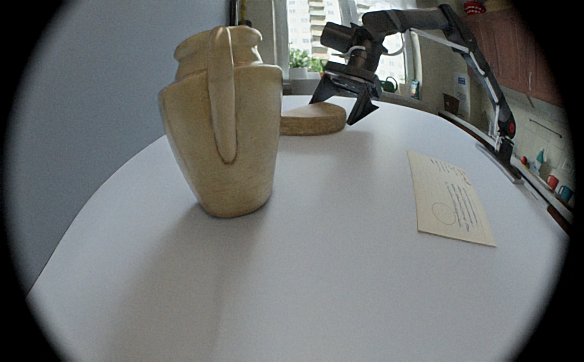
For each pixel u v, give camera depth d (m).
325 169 0.160
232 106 0.057
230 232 0.101
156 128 0.305
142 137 0.264
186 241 0.093
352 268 0.077
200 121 0.069
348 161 0.172
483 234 0.062
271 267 0.081
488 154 0.204
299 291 0.069
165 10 0.162
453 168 0.155
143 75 0.215
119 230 0.091
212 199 0.098
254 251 0.090
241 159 0.087
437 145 0.227
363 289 0.066
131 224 0.099
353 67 0.256
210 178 0.088
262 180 0.105
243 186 0.097
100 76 0.096
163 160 0.203
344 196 0.126
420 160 0.172
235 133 0.073
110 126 0.166
